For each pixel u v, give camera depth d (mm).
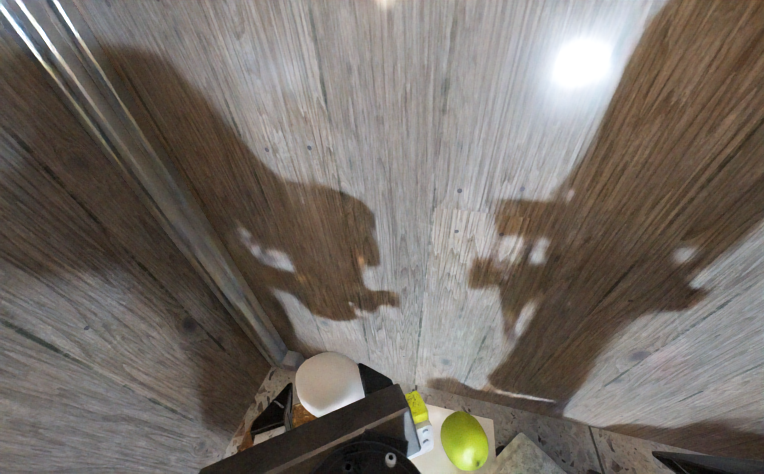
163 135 227
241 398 431
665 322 237
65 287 205
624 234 190
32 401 196
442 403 452
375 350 418
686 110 137
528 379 366
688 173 155
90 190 212
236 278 346
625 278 215
